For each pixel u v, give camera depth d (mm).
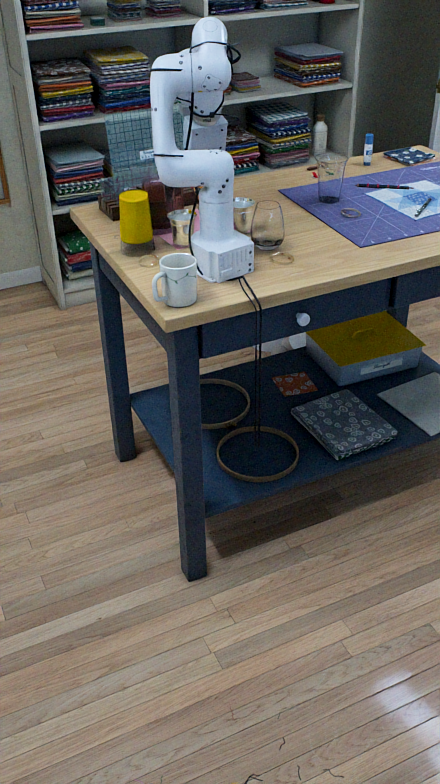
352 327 2735
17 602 2164
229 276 1804
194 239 1819
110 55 3237
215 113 1911
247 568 2255
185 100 1883
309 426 2367
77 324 3461
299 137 3707
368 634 2057
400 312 2873
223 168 1698
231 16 3209
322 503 2477
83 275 3608
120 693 1922
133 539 2358
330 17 3647
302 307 1841
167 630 2077
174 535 2370
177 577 2230
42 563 2283
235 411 2492
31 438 2780
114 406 2521
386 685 1929
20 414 2902
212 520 2421
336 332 2708
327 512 2442
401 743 1802
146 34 3419
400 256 1901
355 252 1924
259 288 1770
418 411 2463
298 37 3737
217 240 1789
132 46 3420
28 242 3706
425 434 2378
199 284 1792
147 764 1770
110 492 2535
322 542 2336
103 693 1923
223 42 1647
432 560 2269
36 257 3764
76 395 3000
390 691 1915
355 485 2546
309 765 1762
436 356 3195
